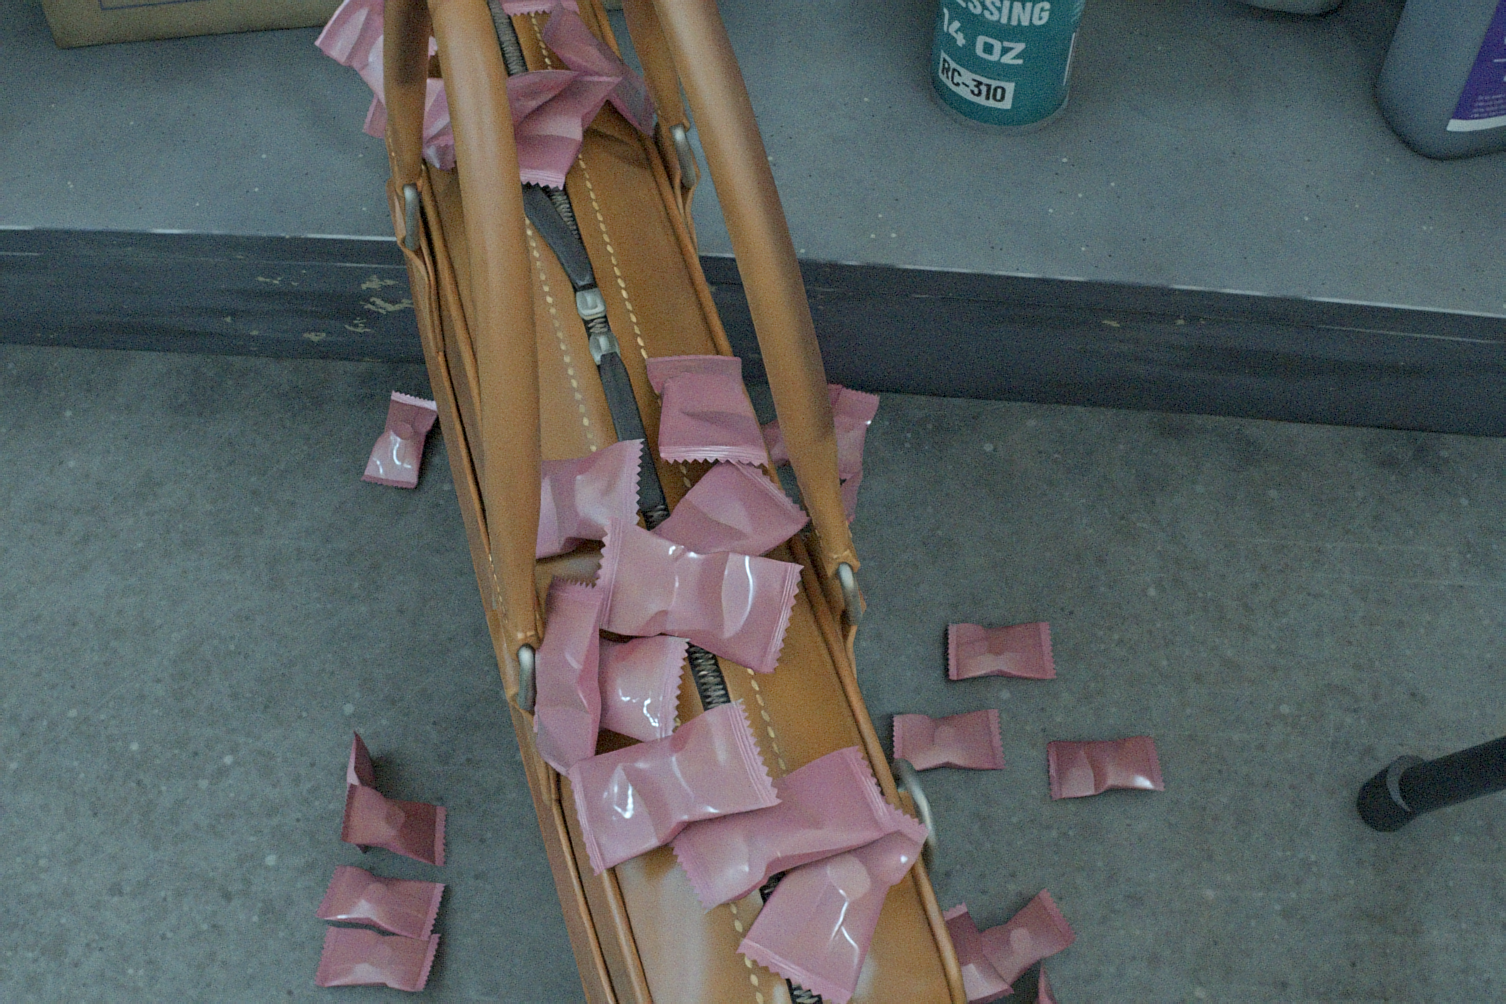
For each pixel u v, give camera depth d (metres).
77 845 0.698
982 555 0.774
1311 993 0.662
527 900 0.688
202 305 0.803
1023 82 0.755
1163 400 0.807
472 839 0.702
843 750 0.389
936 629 0.754
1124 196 0.764
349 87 0.803
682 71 0.354
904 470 0.798
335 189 0.767
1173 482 0.794
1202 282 0.737
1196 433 0.809
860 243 0.748
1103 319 0.761
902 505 0.788
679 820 0.377
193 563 0.773
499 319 0.351
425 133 0.512
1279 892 0.686
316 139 0.785
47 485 0.796
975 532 0.780
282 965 0.672
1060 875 0.692
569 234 0.473
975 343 0.783
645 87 0.540
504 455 0.370
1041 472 0.798
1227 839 0.699
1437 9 0.720
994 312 0.763
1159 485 0.794
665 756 0.381
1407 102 0.766
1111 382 0.799
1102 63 0.810
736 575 0.406
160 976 0.668
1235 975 0.667
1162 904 0.685
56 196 0.769
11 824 0.702
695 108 0.354
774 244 0.360
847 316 0.775
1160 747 0.723
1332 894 0.685
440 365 0.555
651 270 0.483
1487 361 0.758
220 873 0.693
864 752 0.411
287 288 0.787
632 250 0.483
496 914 0.685
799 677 0.415
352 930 0.677
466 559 0.774
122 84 0.809
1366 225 0.756
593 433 0.445
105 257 0.776
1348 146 0.783
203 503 0.790
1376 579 0.766
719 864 0.374
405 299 0.788
